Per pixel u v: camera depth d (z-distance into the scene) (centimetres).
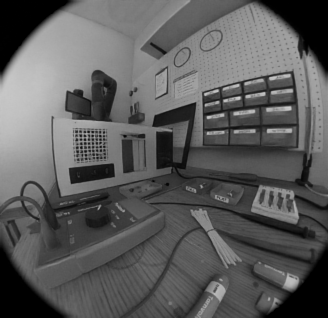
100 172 28.4
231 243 11.4
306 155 24.3
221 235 13.0
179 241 12.3
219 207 19.6
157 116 86.0
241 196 23.5
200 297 5.5
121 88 113.1
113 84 82.1
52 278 5.2
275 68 29.5
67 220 10.8
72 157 23.3
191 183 33.5
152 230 13.2
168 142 46.7
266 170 39.9
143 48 68.5
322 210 12.1
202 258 9.9
